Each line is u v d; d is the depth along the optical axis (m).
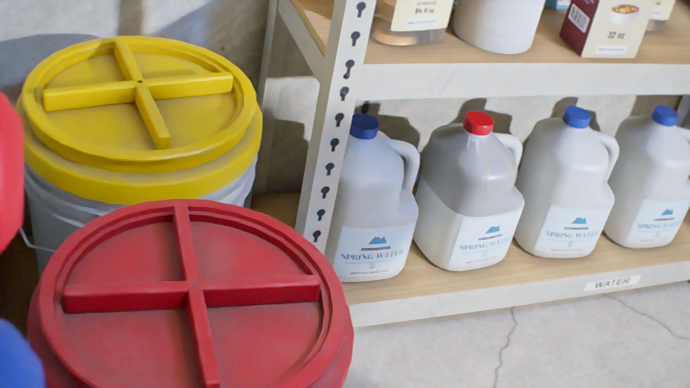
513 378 1.423
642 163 1.471
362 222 1.300
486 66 1.129
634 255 1.554
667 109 1.475
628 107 1.680
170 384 0.728
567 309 1.577
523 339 1.499
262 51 1.352
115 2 1.222
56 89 1.003
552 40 1.218
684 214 1.551
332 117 1.102
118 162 0.952
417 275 1.421
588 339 1.523
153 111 0.998
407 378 1.389
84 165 0.960
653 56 1.241
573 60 1.179
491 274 1.451
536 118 1.622
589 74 1.193
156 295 0.779
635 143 1.484
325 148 1.130
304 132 1.477
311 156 1.158
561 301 1.592
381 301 1.360
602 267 1.512
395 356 1.423
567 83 1.191
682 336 1.565
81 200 0.978
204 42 1.310
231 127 1.018
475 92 1.151
